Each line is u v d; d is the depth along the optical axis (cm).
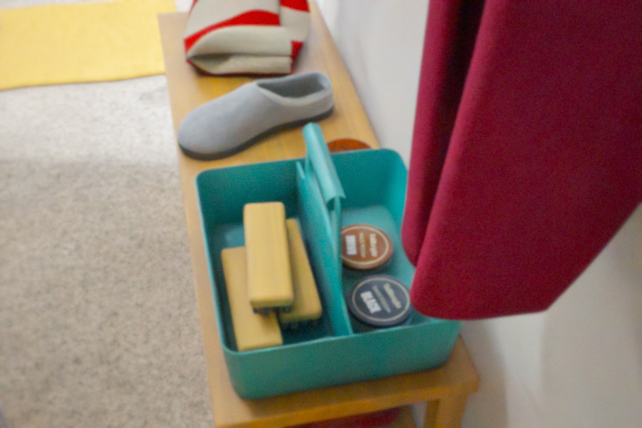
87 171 181.5
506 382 87.0
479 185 48.8
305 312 88.4
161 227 169.0
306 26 134.9
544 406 78.1
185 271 160.2
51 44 218.2
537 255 54.6
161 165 183.7
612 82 46.5
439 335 83.0
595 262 64.6
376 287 93.0
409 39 104.6
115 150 187.1
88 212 171.8
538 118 46.6
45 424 134.3
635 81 47.2
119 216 171.1
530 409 81.5
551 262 55.4
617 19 43.7
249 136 114.3
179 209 173.2
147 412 136.5
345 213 105.1
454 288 55.2
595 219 53.1
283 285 86.1
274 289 85.6
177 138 113.3
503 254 53.7
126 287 156.7
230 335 90.1
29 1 236.1
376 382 86.6
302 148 115.4
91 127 193.2
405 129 111.7
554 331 73.7
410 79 106.4
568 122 47.4
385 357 83.8
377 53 120.8
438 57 49.9
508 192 49.9
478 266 53.8
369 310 90.5
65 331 148.5
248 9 132.0
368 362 83.8
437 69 50.4
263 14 131.5
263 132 115.9
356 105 123.4
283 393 84.6
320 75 120.5
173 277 158.9
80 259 161.8
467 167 47.9
